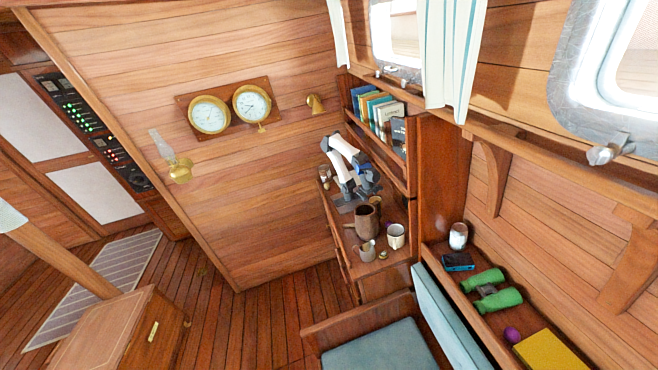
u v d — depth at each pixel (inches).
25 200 107.29
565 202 24.17
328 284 82.24
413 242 42.77
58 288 101.64
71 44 43.65
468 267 37.58
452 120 22.94
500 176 29.45
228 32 48.69
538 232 28.22
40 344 82.44
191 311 82.26
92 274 66.79
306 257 86.53
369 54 43.15
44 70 71.84
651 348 21.55
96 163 108.76
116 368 54.35
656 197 11.51
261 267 82.60
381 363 46.97
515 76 18.11
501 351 27.84
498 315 32.43
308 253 85.84
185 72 49.86
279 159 65.27
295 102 59.22
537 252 29.21
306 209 76.09
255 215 71.71
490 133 19.12
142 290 69.12
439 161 33.85
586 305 25.60
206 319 79.00
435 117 30.05
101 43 44.53
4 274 107.19
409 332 50.47
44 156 102.62
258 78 53.60
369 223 46.12
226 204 67.18
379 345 49.43
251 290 85.09
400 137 42.55
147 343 63.02
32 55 69.81
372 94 53.43
